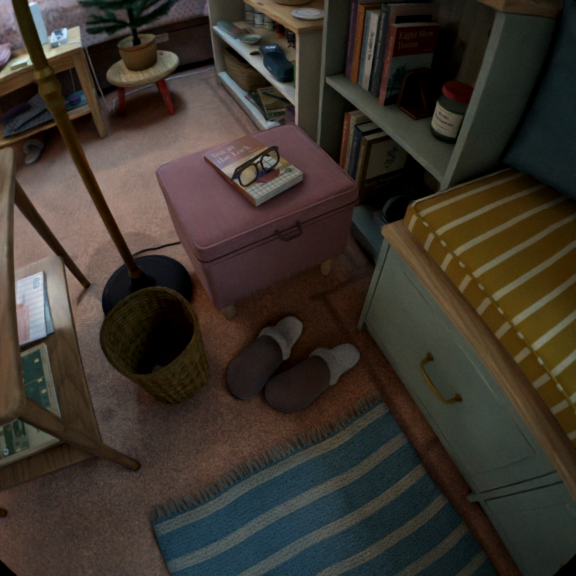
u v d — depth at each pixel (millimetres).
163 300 864
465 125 615
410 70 809
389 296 808
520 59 522
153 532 741
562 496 471
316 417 907
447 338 659
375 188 1168
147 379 727
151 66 1523
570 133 546
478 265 570
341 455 844
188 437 875
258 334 1038
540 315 516
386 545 724
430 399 794
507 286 547
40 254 1203
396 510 767
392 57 778
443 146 793
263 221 799
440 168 747
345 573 691
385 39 784
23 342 806
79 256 1196
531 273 558
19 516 726
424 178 1253
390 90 853
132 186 1391
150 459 840
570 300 531
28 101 1532
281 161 865
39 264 955
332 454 845
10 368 429
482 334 576
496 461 624
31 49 491
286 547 726
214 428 889
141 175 1427
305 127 1209
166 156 1493
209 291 890
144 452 849
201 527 746
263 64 1315
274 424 897
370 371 975
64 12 1343
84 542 712
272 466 829
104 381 952
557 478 477
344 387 951
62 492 777
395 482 803
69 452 678
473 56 852
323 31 880
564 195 640
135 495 789
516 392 517
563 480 447
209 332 1041
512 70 536
